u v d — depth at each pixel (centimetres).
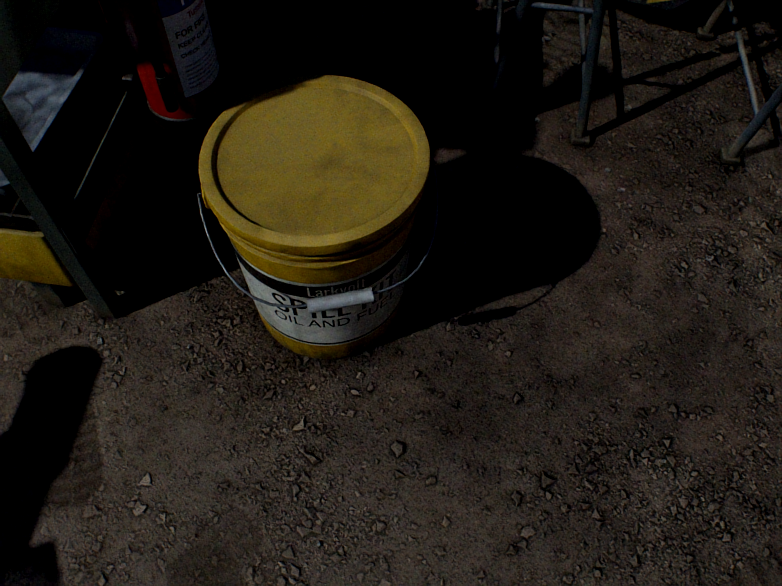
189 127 114.5
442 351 119.9
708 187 140.9
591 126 149.2
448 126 148.1
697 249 132.5
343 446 110.6
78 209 102.9
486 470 109.0
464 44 162.7
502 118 149.9
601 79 157.4
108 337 120.0
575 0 163.3
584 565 101.4
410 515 105.0
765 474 109.0
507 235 133.2
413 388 116.2
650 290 127.3
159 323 121.7
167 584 98.7
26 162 88.4
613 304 125.5
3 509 103.7
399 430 112.2
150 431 111.2
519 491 107.2
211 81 110.8
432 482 107.8
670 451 110.9
